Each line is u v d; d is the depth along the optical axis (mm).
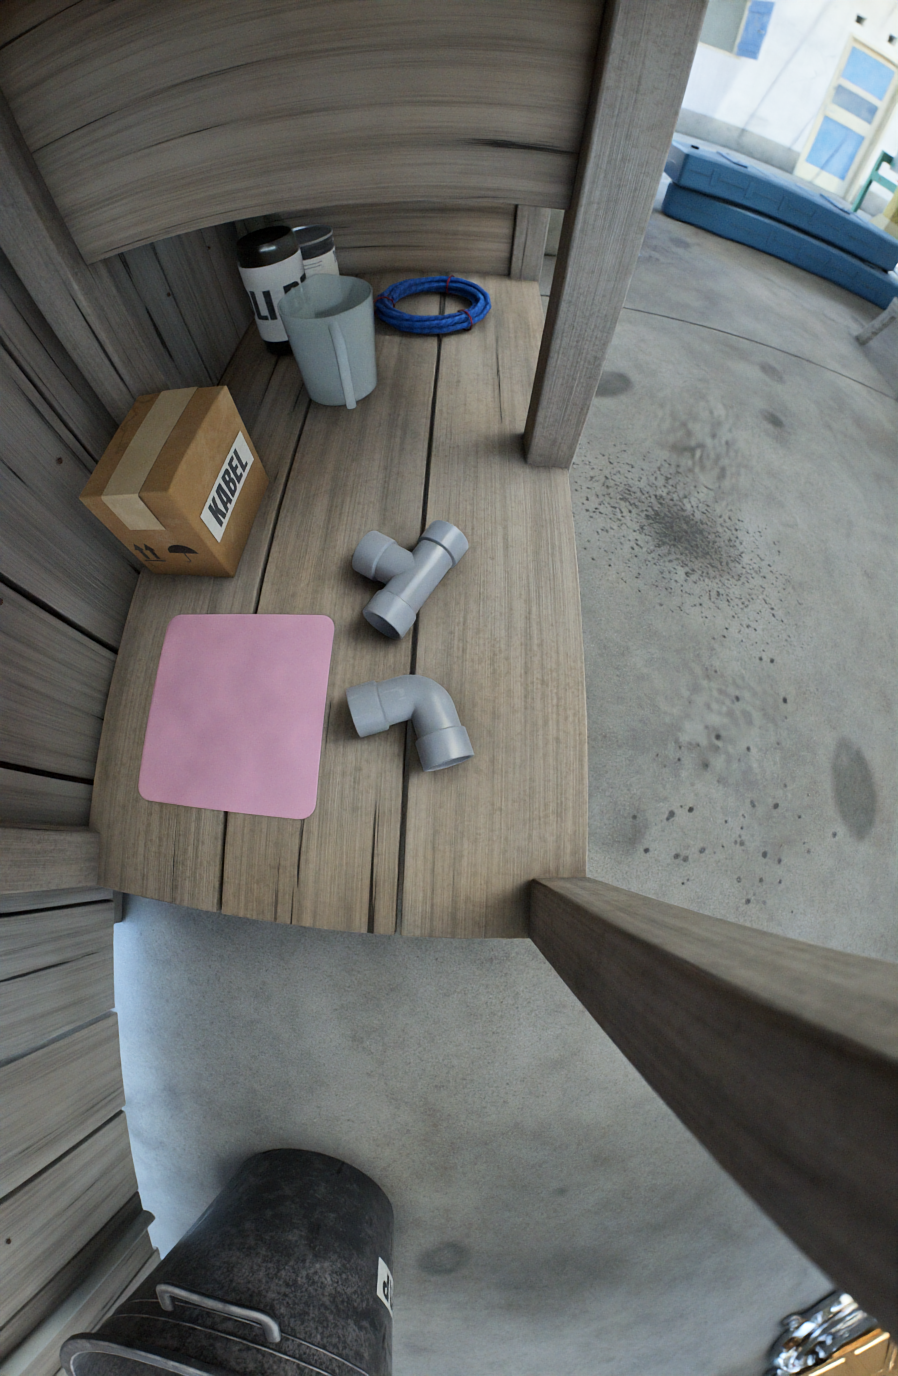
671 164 1029
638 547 735
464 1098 501
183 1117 470
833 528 770
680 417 836
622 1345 301
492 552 509
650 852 600
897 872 575
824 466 824
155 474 353
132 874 406
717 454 809
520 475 542
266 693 461
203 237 510
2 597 340
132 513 373
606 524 746
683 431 823
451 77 152
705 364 904
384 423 567
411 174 234
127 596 560
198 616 485
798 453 829
